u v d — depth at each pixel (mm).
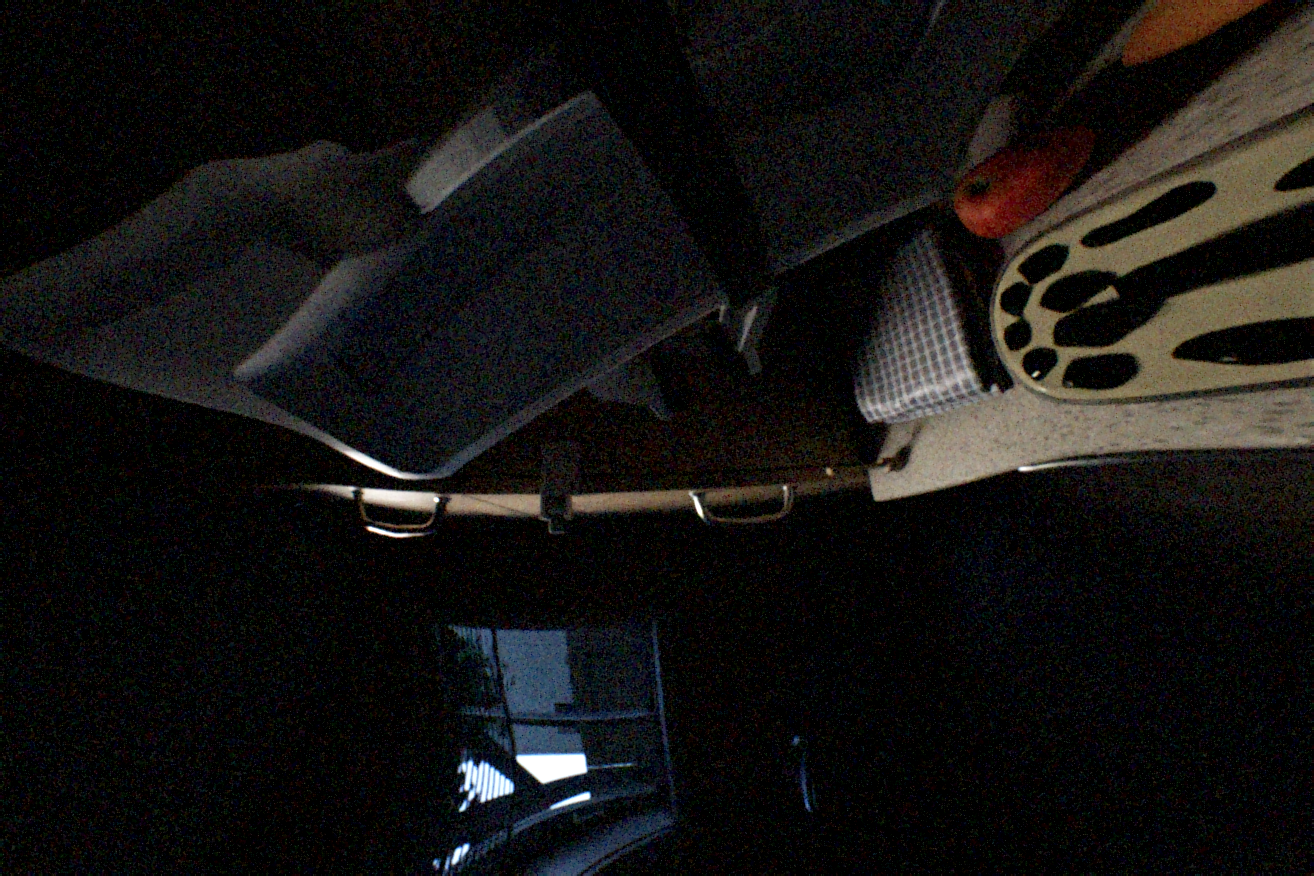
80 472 222
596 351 80
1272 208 80
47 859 601
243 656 674
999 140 189
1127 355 88
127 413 237
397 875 769
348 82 160
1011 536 761
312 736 800
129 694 593
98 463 224
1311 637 487
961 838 850
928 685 942
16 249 269
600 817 940
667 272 69
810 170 58
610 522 1332
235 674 671
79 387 239
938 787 881
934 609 1018
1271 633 499
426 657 952
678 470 355
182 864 706
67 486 220
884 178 62
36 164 225
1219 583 511
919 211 296
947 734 850
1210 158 85
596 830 910
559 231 55
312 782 782
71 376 241
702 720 1122
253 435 244
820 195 63
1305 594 483
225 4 152
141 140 198
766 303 95
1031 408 200
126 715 598
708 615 1290
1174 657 545
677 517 1402
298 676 760
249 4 152
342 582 891
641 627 1345
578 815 930
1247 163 82
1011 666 711
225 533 625
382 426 71
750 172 56
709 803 969
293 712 767
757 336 107
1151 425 148
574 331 73
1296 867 301
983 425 251
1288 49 145
